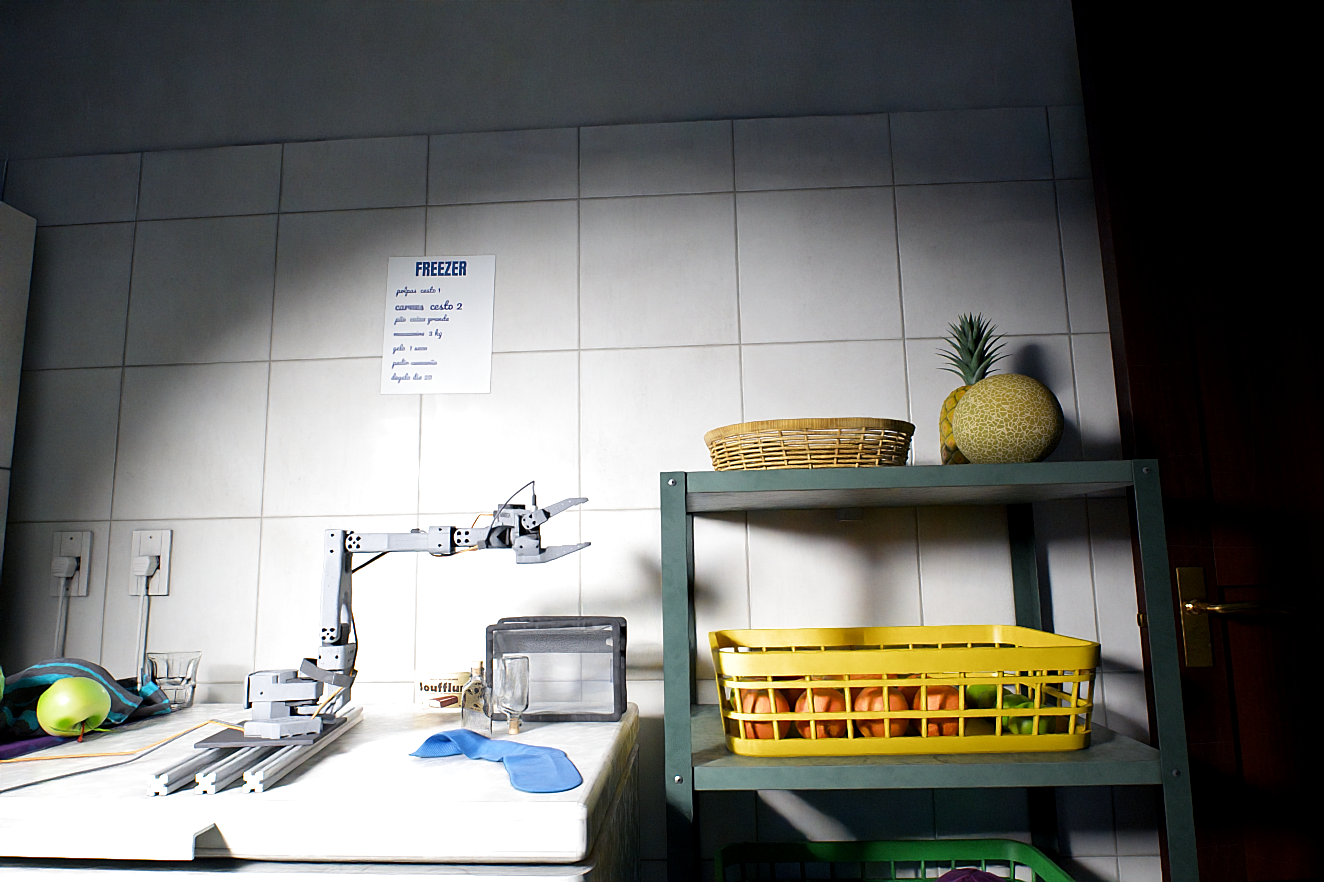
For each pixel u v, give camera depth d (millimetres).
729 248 1470
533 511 1044
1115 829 1290
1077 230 1439
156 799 771
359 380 1473
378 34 1585
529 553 1021
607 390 1444
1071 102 1484
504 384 1457
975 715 972
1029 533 1348
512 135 1528
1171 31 1317
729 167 1493
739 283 1460
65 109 1602
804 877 1240
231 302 1510
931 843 1243
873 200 1469
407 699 1384
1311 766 1153
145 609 1433
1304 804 1146
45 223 1558
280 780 836
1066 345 1410
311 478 1451
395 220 1516
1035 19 1512
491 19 1575
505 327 1472
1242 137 1298
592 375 1450
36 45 1628
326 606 971
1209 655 1161
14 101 1612
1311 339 1246
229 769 820
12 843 726
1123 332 1240
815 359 1431
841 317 1440
